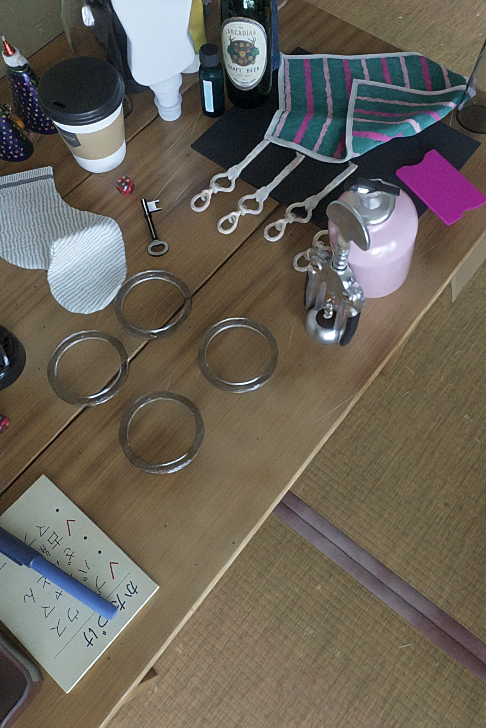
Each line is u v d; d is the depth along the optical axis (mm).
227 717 1066
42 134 708
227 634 1121
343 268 489
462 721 1057
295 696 1077
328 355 584
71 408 566
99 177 680
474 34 1779
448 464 1248
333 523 1202
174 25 596
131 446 549
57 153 696
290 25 780
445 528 1195
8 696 464
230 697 1079
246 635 1120
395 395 1313
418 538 1188
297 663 1099
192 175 680
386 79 732
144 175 681
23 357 581
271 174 673
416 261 627
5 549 498
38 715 462
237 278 622
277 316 603
